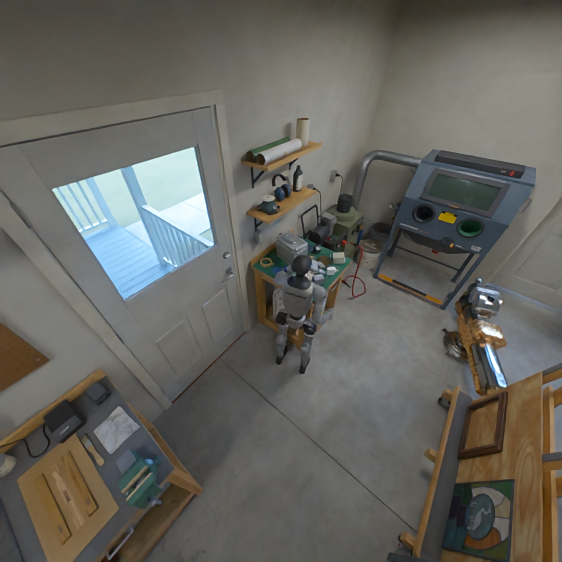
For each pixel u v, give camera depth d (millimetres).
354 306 2857
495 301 2212
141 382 1669
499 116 2217
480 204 2563
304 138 1715
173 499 1527
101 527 948
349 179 3071
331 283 1940
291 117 1727
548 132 2088
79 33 775
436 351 2440
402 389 2173
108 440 1148
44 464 1090
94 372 1338
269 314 2579
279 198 1864
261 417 2012
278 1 1266
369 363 2349
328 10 1566
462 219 2227
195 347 2027
